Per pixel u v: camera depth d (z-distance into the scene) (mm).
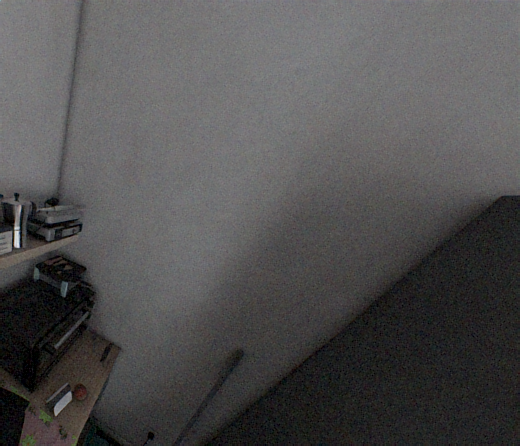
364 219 580
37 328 771
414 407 442
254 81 590
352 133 539
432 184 507
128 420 1411
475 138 460
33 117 735
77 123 875
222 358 927
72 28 728
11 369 846
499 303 395
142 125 762
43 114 768
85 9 723
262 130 616
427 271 524
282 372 825
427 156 497
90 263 1101
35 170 848
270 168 637
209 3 580
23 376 809
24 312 833
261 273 743
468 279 449
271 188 652
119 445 1524
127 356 1206
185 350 1005
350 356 611
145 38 673
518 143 439
